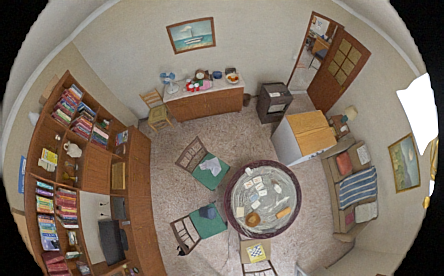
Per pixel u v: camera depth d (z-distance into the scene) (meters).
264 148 2.254
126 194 1.378
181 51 1.480
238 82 1.859
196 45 1.450
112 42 0.966
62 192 0.479
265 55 1.736
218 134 2.436
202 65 1.813
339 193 1.382
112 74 1.428
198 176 1.686
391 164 0.634
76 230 0.483
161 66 1.650
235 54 1.697
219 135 2.426
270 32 1.328
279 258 1.405
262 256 1.155
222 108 2.308
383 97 0.697
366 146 1.194
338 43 1.147
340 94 1.604
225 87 1.829
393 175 0.556
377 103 0.865
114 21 0.711
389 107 0.612
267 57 1.774
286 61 1.844
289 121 1.564
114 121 1.596
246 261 1.150
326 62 1.697
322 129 1.475
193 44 1.426
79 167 0.836
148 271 0.994
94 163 1.018
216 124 2.527
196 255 1.566
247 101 2.456
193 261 1.513
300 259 1.306
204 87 1.818
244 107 2.646
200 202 1.964
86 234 0.654
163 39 1.250
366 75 0.926
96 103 1.149
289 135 1.620
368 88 0.981
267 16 1.083
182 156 1.367
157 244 1.558
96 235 0.803
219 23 1.191
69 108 0.688
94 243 0.695
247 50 1.639
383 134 0.830
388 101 0.607
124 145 1.669
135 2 0.618
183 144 2.409
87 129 0.996
